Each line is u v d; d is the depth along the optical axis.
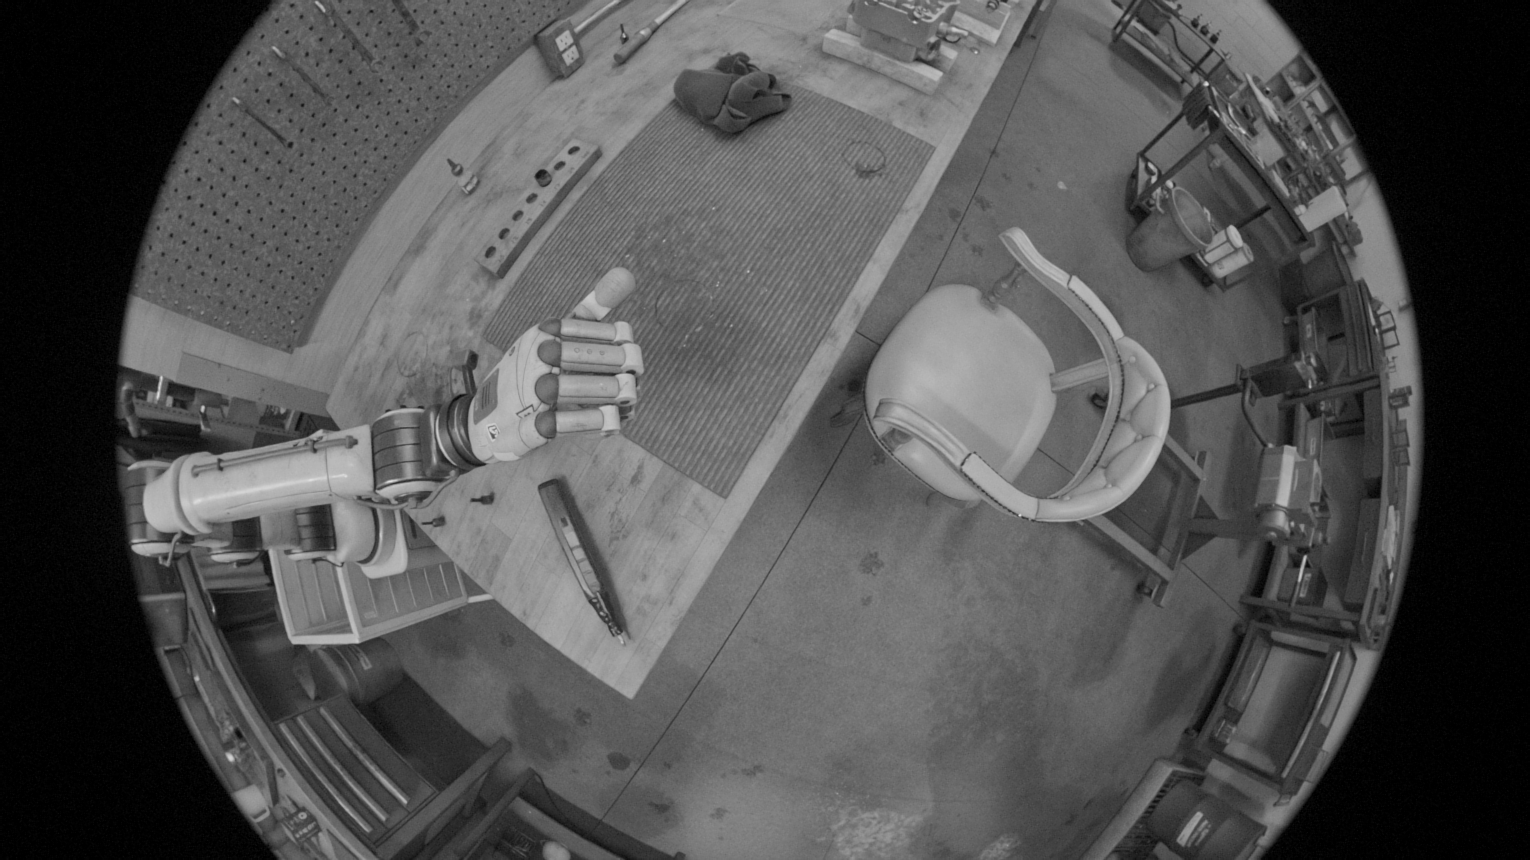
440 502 0.472
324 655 0.895
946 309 0.974
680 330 0.499
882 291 1.461
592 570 0.440
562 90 0.571
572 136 0.551
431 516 0.469
